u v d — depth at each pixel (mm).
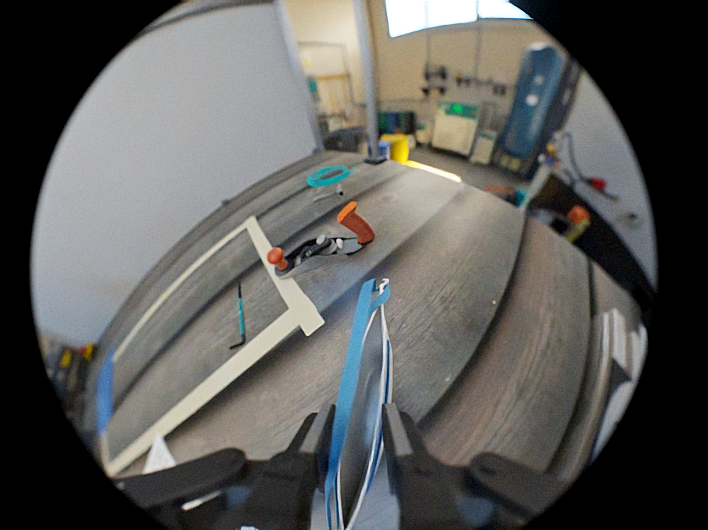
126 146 168
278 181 523
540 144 1047
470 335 141
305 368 158
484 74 1006
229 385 153
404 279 200
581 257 131
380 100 2830
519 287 152
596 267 107
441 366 133
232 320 212
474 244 208
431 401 115
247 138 452
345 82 2148
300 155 643
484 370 116
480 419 90
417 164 2110
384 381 73
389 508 56
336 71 1885
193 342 198
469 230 226
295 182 472
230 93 297
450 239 223
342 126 2384
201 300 251
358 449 84
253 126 434
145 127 183
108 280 282
